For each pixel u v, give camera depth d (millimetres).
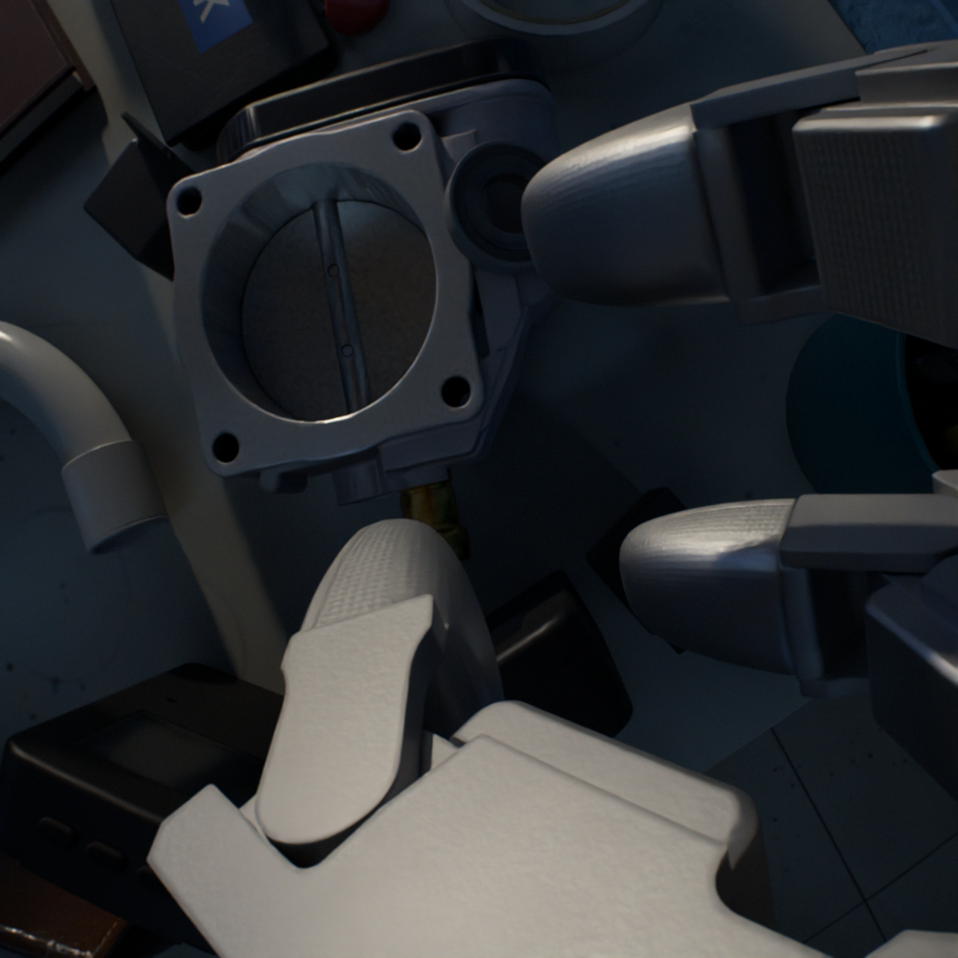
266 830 51
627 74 274
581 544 270
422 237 224
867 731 1102
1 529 286
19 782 165
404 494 212
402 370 224
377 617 71
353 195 222
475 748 53
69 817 163
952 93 61
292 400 227
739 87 91
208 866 50
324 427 199
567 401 272
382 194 213
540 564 271
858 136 68
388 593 78
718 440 268
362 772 54
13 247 290
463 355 196
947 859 1083
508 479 272
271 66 267
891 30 253
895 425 179
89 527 253
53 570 284
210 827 54
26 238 290
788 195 98
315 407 226
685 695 266
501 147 192
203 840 53
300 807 52
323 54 267
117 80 289
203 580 279
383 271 225
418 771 57
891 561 101
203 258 204
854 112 72
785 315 94
